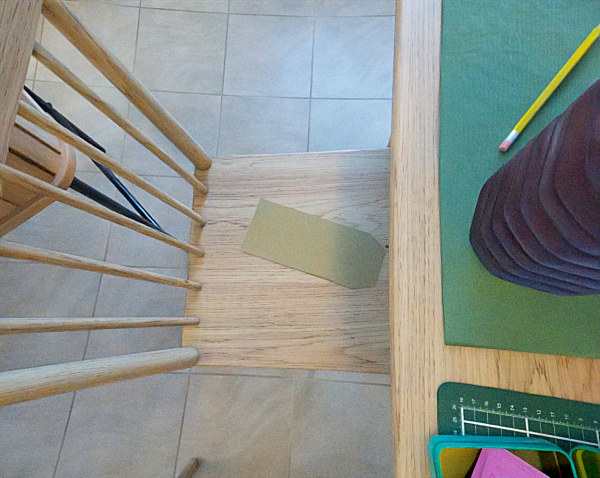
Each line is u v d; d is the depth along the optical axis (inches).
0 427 42.22
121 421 41.73
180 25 52.80
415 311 13.97
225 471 40.20
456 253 14.27
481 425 12.98
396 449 13.17
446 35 16.36
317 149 48.09
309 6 52.72
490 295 13.88
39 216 47.37
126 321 18.88
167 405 41.85
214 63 51.40
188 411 41.62
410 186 15.09
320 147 48.14
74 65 51.89
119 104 50.49
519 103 15.58
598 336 13.47
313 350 25.19
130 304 44.51
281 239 26.96
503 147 14.88
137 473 40.58
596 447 12.78
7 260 46.27
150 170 48.29
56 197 15.54
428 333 13.78
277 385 41.79
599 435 12.85
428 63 16.27
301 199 27.67
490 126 15.38
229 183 28.18
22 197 19.80
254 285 26.35
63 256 15.59
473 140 15.27
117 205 29.10
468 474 12.67
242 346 25.44
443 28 16.44
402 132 15.63
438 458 11.97
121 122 19.47
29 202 20.18
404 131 15.64
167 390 42.19
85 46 17.22
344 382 41.58
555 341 13.47
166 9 53.39
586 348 13.40
